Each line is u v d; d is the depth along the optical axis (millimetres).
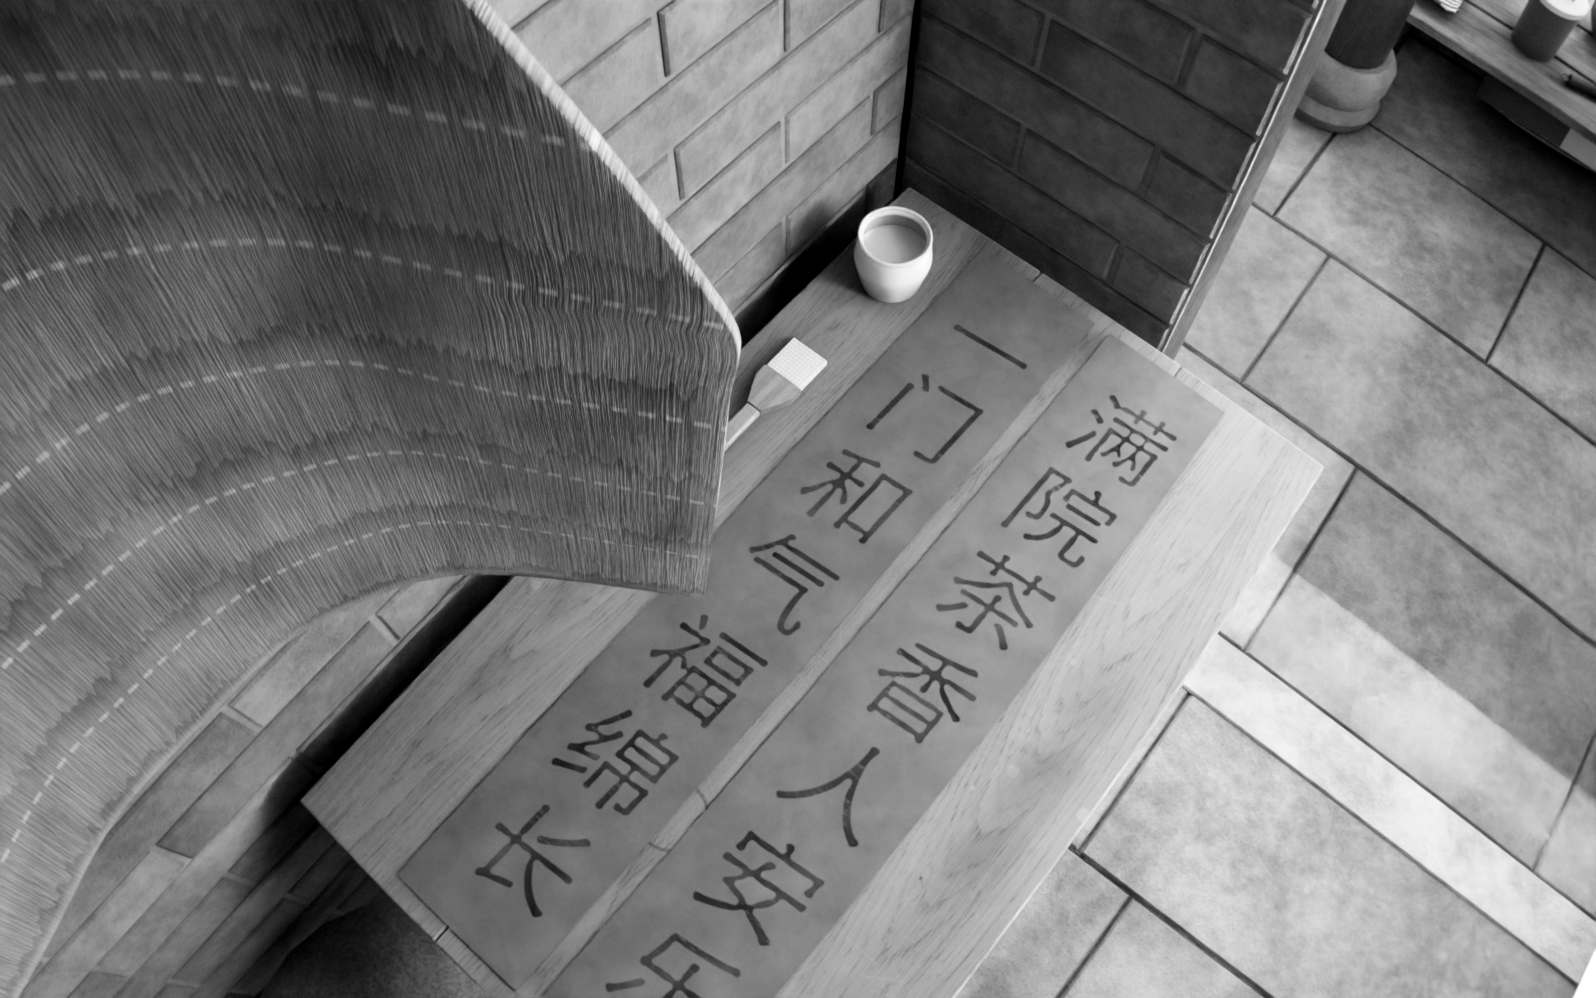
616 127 874
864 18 1074
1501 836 1733
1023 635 1079
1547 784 1771
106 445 609
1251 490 1152
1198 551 1121
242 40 385
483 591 1153
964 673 1062
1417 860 1713
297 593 847
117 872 876
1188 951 1662
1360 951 1656
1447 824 1738
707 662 1062
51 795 715
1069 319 1235
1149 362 1214
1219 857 1726
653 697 1047
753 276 1230
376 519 822
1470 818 1748
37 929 723
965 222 1362
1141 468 1158
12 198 450
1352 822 1748
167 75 405
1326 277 2221
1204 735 1812
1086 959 1662
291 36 381
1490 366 2145
